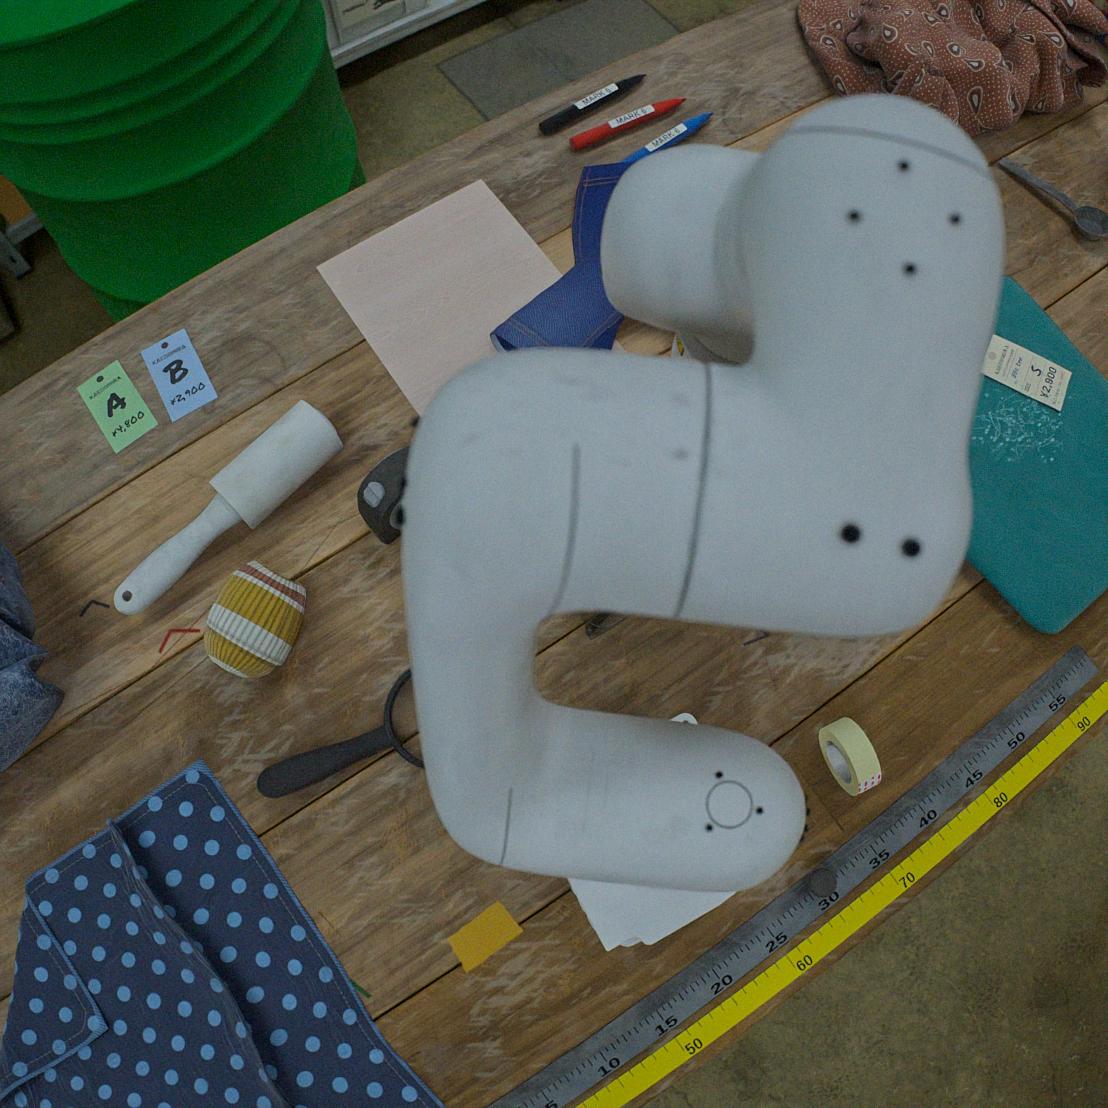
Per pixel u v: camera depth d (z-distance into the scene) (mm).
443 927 634
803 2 928
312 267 815
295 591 673
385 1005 615
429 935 632
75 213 1255
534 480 247
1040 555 715
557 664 698
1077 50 832
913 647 705
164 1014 607
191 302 803
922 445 239
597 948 630
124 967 617
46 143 1098
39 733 673
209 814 655
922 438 239
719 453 245
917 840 656
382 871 646
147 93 1067
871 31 834
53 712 660
